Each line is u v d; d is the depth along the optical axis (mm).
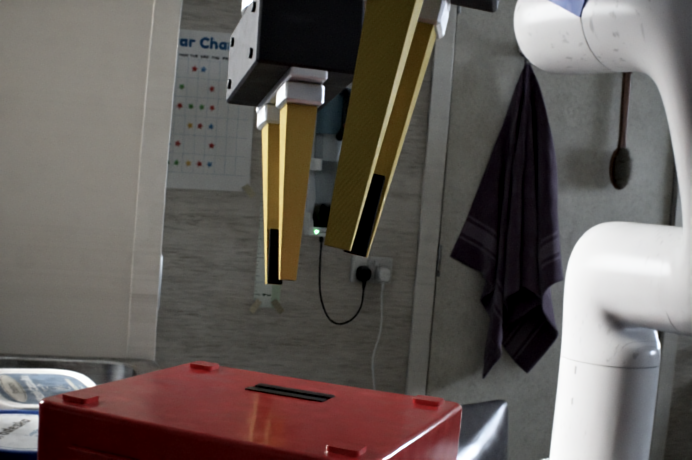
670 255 683
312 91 535
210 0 2566
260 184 2645
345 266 2740
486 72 2850
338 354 2750
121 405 366
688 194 635
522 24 714
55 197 1495
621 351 732
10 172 1469
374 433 358
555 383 2996
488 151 2868
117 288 1536
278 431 349
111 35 1506
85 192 1510
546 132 2832
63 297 1509
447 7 398
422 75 391
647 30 618
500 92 2869
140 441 344
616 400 733
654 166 3067
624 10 629
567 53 690
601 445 736
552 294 2970
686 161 627
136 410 361
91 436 352
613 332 739
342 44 534
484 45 2842
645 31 620
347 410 394
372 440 347
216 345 2633
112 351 1539
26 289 1489
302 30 528
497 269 2816
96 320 1528
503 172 2878
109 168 1520
